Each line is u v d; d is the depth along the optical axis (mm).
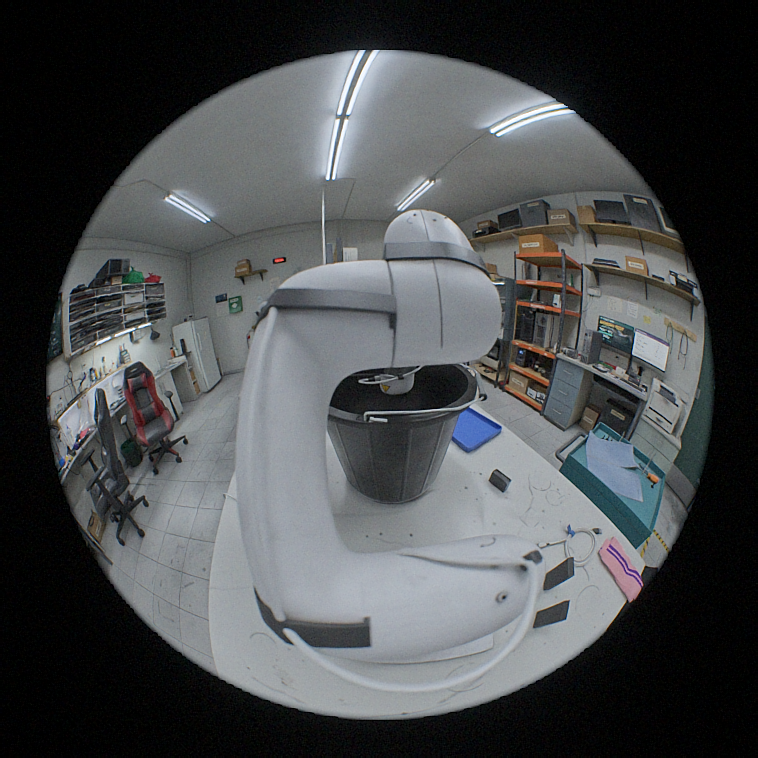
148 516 665
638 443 710
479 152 970
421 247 119
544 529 276
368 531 353
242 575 217
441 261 117
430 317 114
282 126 546
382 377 422
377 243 3706
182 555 564
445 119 583
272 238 3083
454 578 66
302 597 52
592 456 422
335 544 89
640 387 758
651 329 658
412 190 2131
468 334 121
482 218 2674
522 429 1799
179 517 828
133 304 1103
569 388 1519
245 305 3460
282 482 75
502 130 492
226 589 173
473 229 3005
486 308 115
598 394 1530
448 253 116
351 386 529
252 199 1690
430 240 124
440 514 379
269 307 92
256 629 116
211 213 1554
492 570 64
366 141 1003
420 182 1872
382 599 59
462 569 70
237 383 3305
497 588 54
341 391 506
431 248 118
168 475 1162
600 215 682
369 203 2605
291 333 98
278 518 67
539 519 303
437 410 268
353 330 113
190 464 1377
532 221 1631
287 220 2805
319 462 102
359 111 545
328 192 2068
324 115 540
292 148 918
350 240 3547
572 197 953
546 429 1729
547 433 1668
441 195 2205
